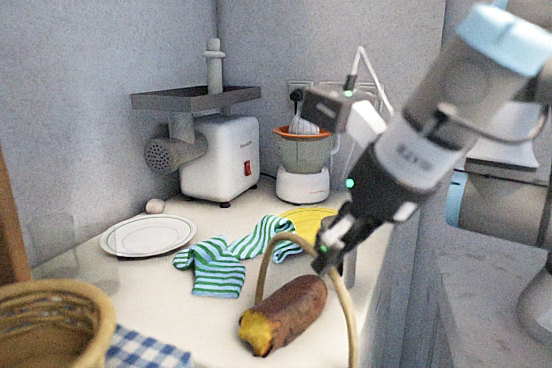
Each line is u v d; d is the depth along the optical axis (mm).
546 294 474
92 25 739
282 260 680
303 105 359
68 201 739
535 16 454
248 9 1083
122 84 830
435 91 277
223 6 1111
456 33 268
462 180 507
